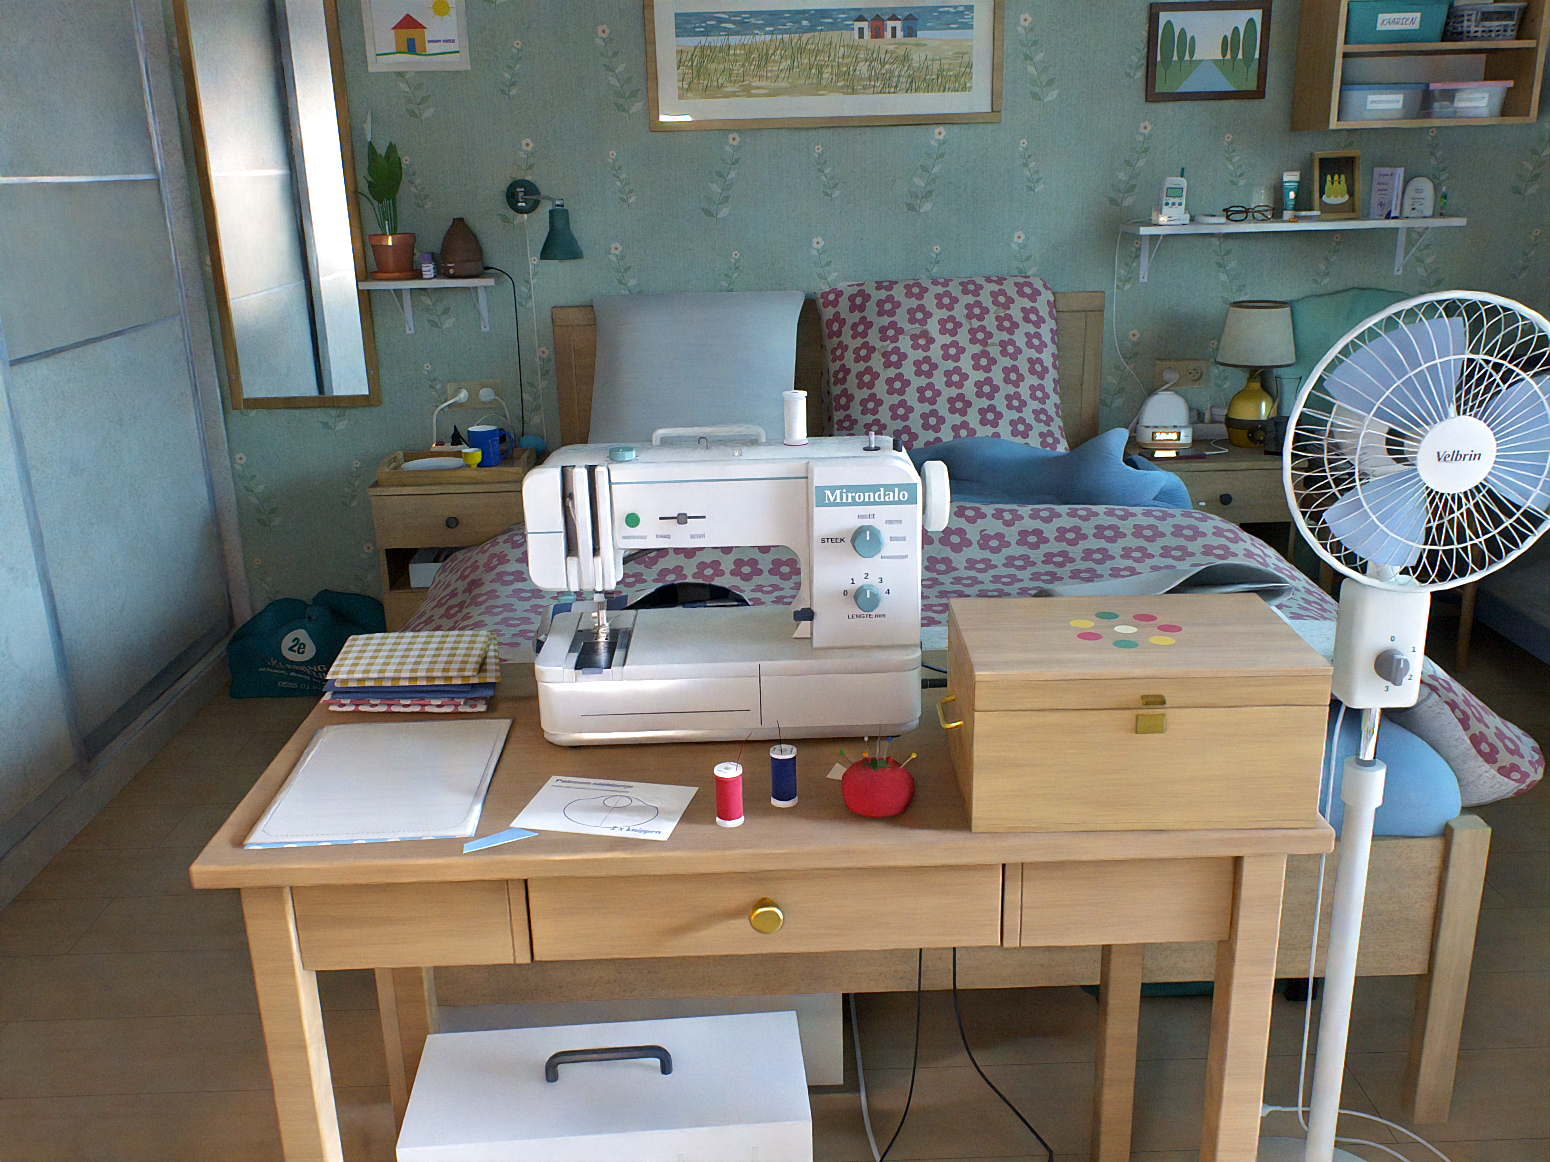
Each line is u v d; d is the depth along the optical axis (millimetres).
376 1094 1986
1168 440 3464
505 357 3597
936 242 3526
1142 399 3661
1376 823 1747
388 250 3363
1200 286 3572
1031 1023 2106
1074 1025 2099
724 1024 1613
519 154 3442
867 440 1389
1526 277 3579
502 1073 1537
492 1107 1482
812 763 1317
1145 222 3519
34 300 2783
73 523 2914
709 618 1460
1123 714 1137
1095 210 3508
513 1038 1598
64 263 2909
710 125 3408
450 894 1205
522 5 3336
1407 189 3407
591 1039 1593
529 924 1220
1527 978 2185
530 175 3457
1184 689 1129
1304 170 3487
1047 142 3455
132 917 2478
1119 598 1304
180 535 3454
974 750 1150
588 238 3507
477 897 1206
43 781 2691
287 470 3679
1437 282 3579
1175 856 1167
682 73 3380
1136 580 1945
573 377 3571
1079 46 3387
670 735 1354
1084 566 2398
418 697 1451
